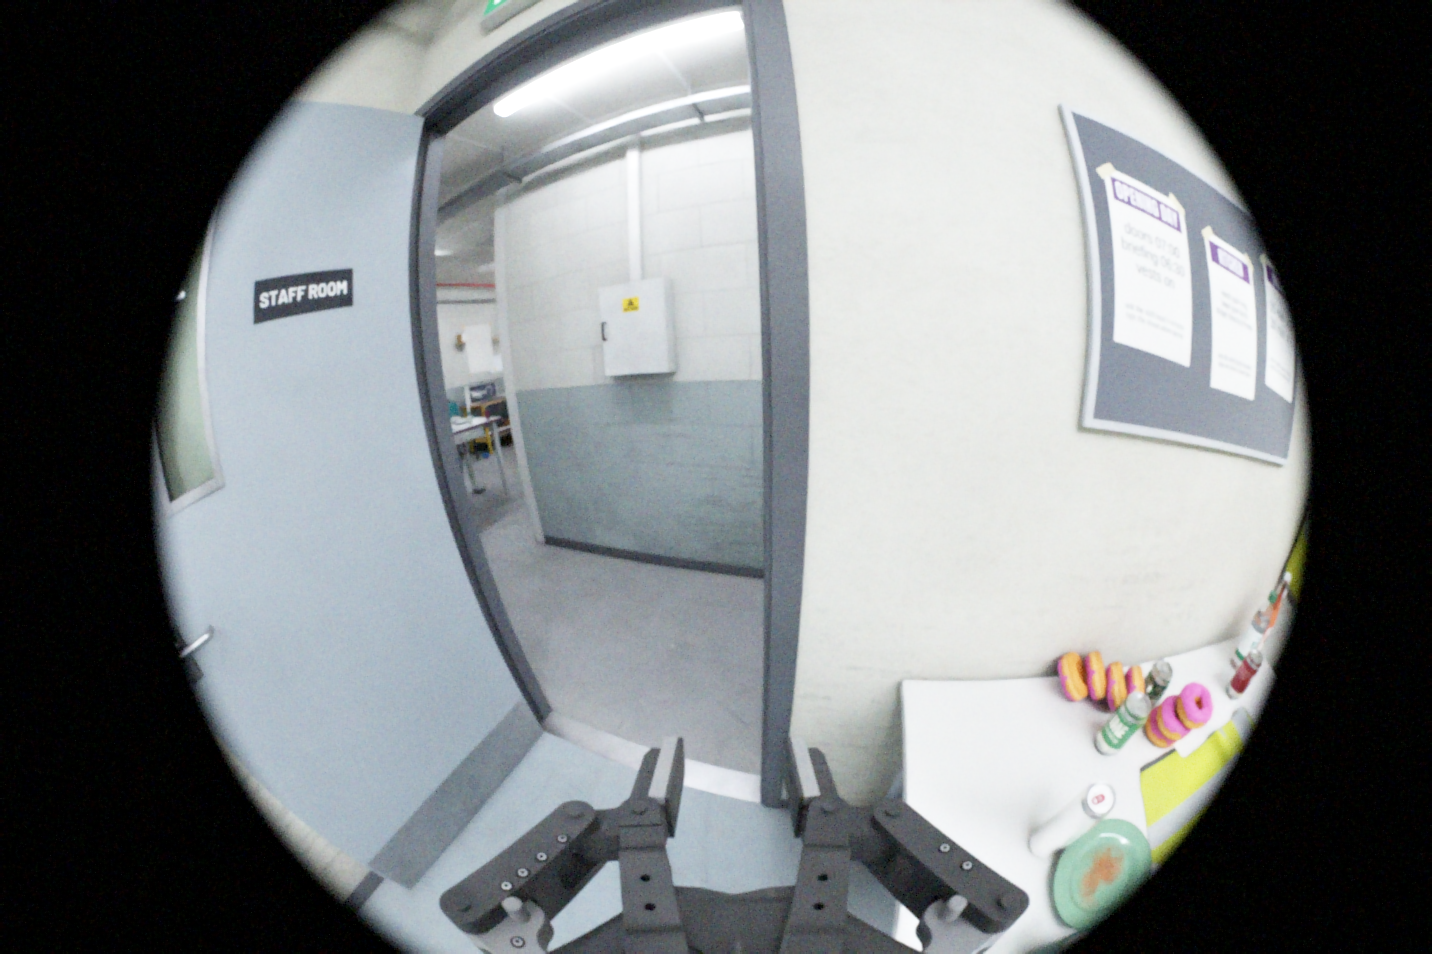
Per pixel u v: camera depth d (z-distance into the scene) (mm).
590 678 1462
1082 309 347
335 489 532
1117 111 177
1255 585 267
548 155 1465
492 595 1036
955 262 390
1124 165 216
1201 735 193
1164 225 221
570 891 57
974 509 488
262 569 338
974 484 477
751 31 316
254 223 190
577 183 1670
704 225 1609
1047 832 221
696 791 984
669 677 1488
